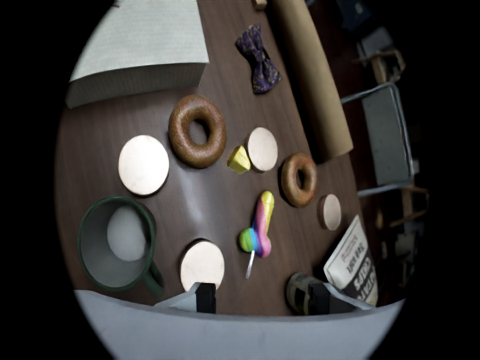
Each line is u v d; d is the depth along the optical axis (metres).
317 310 0.091
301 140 0.425
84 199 0.223
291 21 0.367
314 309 0.097
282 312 0.354
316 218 0.423
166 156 0.262
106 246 0.217
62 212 0.205
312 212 0.419
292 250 0.380
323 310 0.091
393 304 0.058
